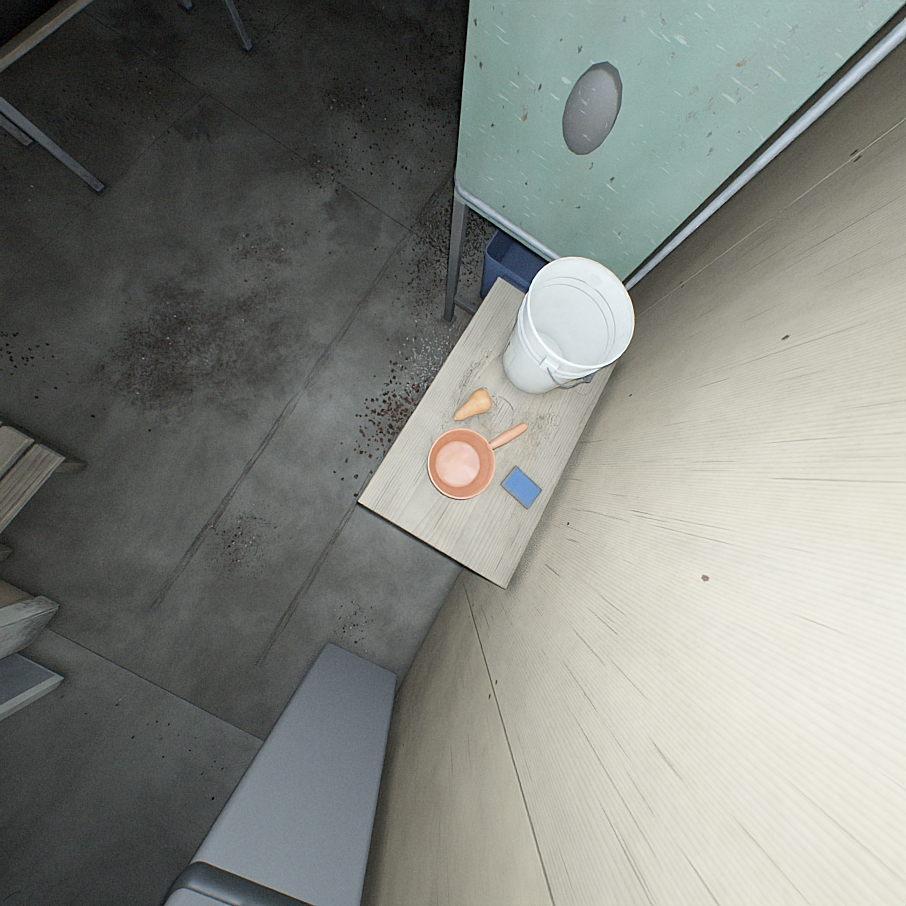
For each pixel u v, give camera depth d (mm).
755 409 349
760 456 314
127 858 886
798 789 181
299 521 1079
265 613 1024
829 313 329
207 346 1107
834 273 350
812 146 528
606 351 563
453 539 653
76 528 972
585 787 296
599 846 259
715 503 332
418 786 582
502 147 545
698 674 260
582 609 432
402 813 582
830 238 383
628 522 442
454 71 1448
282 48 1318
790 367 337
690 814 218
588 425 769
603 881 243
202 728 955
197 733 951
